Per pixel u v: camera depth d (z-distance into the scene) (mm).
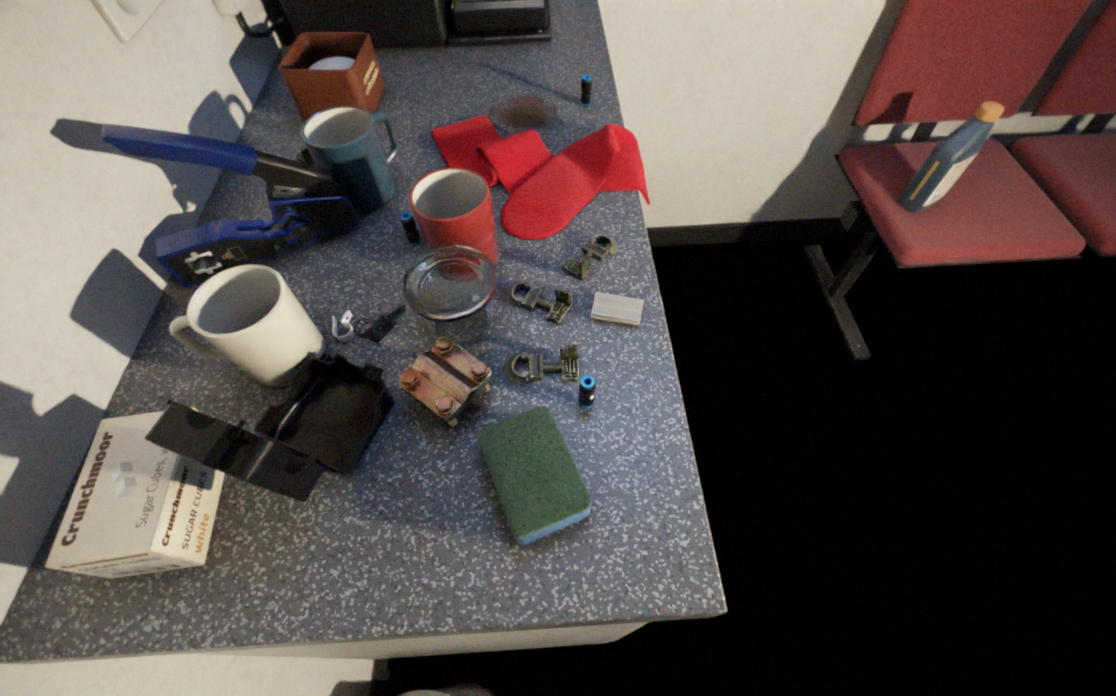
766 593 1179
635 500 406
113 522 346
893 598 1169
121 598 373
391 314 508
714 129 1420
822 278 1674
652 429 440
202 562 382
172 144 432
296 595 372
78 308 439
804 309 1630
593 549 386
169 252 501
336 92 654
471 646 796
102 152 473
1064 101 1298
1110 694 1064
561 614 362
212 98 636
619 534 392
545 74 756
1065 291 1653
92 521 347
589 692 1080
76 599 373
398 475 421
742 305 1643
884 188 1273
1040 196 1248
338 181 556
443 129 677
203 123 617
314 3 739
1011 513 1270
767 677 1090
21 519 383
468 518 400
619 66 1254
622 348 486
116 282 479
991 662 1098
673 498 407
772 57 1258
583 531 394
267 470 324
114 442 378
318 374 470
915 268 1718
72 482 422
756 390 1471
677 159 1498
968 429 1395
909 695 1068
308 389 463
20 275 393
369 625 361
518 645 874
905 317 1606
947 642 1120
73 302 435
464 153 648
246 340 400
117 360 476
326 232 563
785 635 1132
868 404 1441
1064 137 1375
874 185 1283
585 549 386
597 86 736
